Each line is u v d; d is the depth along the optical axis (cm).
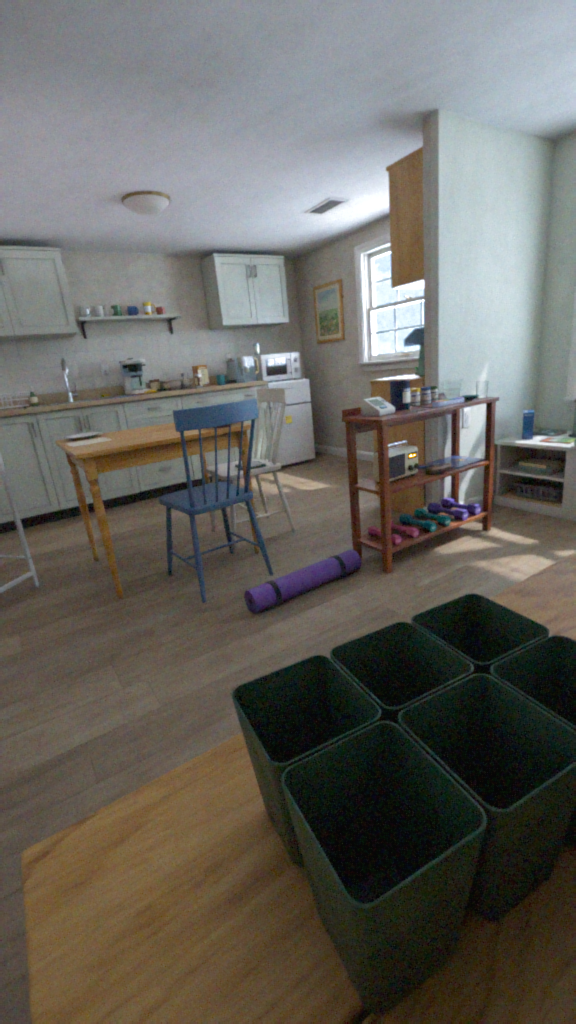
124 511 380.4
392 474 224.0
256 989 13.0
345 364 468.8
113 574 222.3
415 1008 12.3
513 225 263.7
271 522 316.2
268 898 15.1
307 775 13.7
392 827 15.4
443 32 166.4
